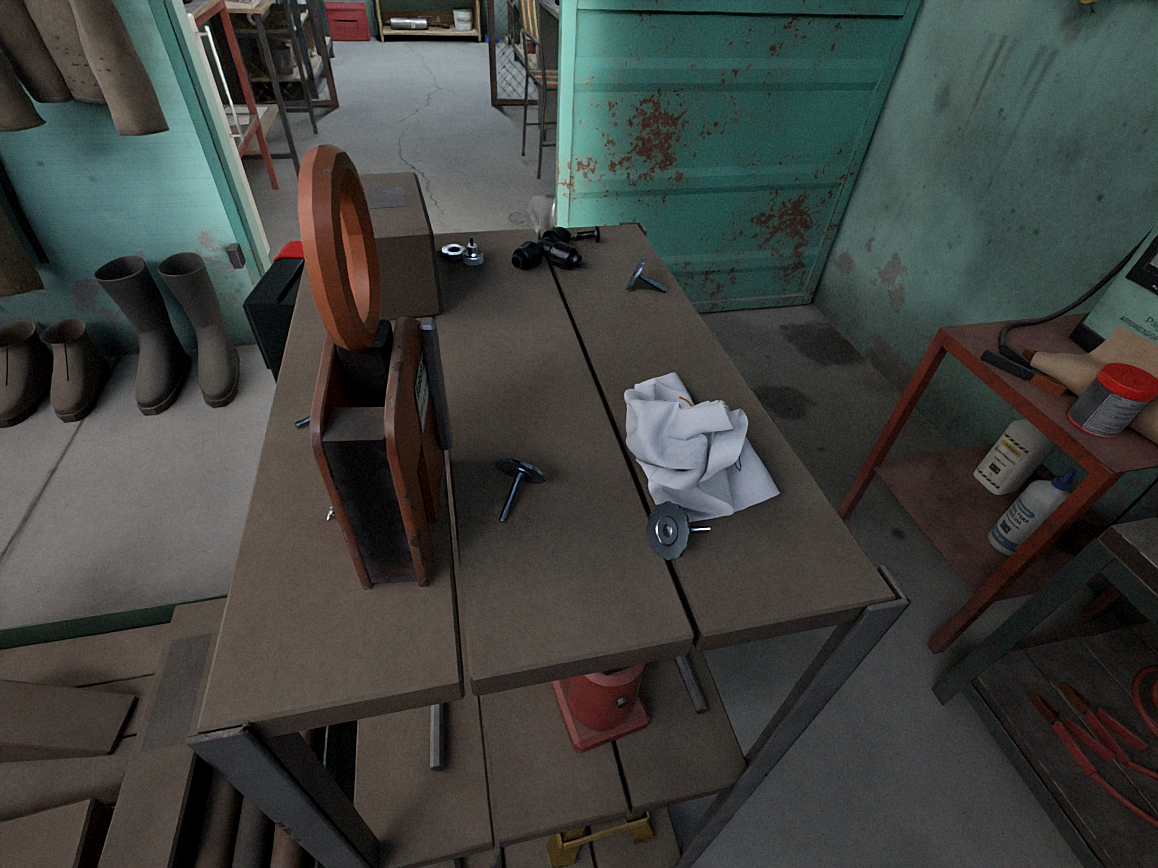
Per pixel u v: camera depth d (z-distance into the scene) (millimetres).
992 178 1533
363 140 3547
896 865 988
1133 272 1015
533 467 398
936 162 1697
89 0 1161
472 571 372
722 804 652
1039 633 1319
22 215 1571
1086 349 1105
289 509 400
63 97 1346
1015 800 1069
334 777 919
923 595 1378
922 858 997
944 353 1171
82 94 1356
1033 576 1185
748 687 1199
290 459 434
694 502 415
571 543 391
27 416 1674
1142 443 922
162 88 1461
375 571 347
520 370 527
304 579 361
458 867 878
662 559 385
